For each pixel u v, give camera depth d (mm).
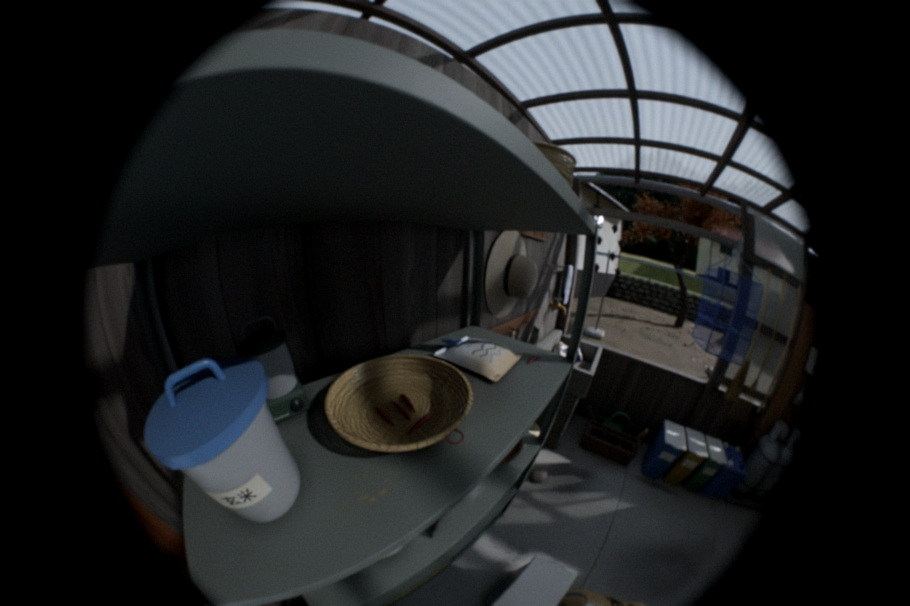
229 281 236
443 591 465
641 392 1244
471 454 260
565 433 1521
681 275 3890
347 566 97
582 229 344
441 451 265
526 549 675
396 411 336
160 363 116
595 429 1366
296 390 289
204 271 190
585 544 604
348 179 142
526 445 623
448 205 279
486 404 364
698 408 795
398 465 237
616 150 848
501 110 565
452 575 560
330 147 81
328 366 437
